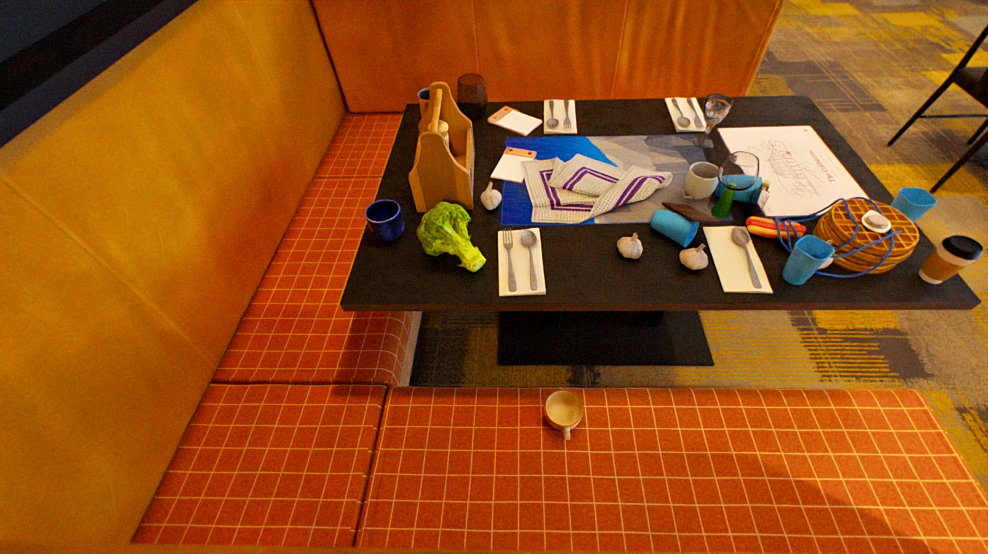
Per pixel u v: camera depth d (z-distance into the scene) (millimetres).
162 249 1012
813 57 3269
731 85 1938
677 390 1145
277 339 1284
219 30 1214
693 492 983
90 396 845
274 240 1482
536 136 1388
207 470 1052
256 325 1318
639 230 1100
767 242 1059
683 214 1031
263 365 1230
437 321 1836
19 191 733
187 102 1092
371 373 1201
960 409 1523
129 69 941
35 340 750
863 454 1024
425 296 986
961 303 933
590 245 1072
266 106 1426
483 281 1009
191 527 971
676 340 1730
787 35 3532
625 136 1370
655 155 1300
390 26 1775
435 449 1065
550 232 1106
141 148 960
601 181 1212
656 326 1763
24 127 708
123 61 928
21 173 737
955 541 906
